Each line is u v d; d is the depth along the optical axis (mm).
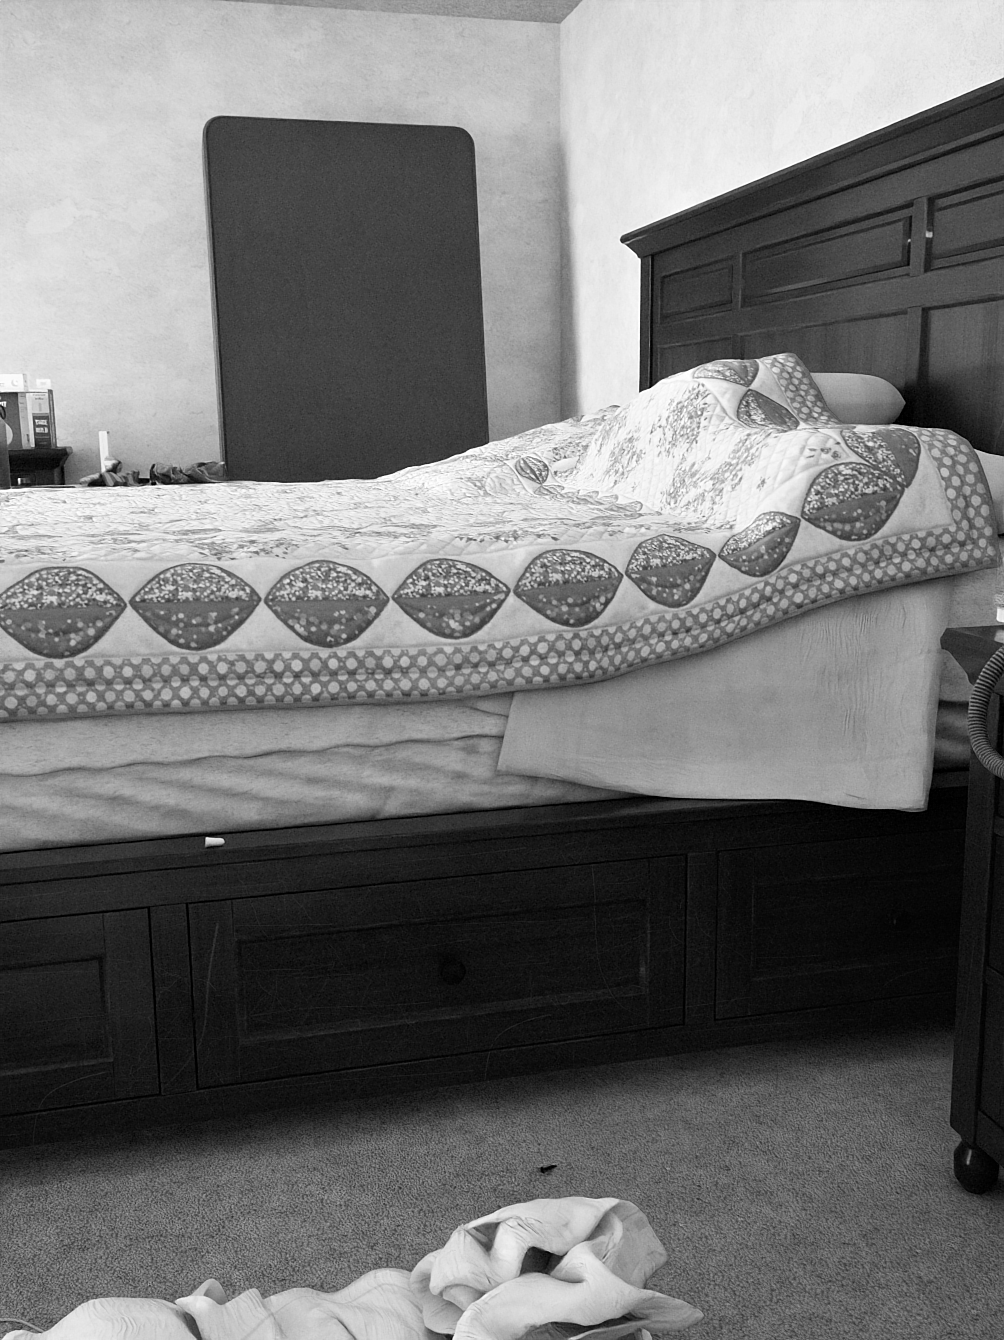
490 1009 1776
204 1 4618
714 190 3655
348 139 4625
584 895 1778
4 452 3833
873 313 2574
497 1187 1663
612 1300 1152
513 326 5098
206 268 4780
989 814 1535
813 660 1869
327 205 4613
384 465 4686
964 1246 1541
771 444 1989
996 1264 1508
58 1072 1641
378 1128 1803
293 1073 1720
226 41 4658
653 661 1781
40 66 4528
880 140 2417
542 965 1790
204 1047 1683
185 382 4834
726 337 3255
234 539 1842
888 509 1876
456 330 4737
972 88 2489
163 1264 1522
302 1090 1725
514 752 1790
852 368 2687
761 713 1861
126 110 4619
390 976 1737
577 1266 1175
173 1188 1670
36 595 1616
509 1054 1791
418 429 4712
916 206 2408
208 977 1667
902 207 2466
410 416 4704
